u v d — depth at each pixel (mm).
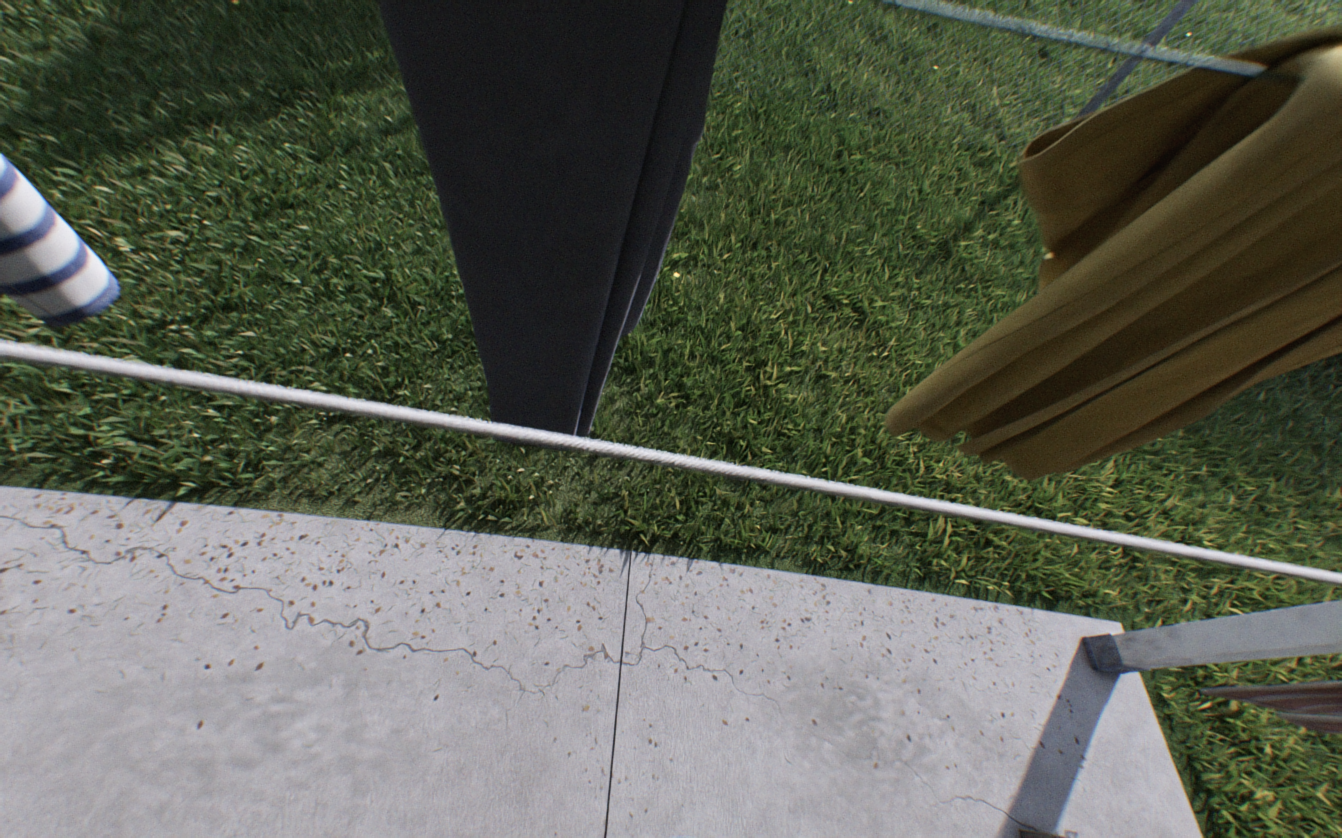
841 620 1982
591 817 1594
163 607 1644
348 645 1673
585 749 1661
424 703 1641
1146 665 1959
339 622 1696
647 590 1900
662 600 1894
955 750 1861
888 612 2029
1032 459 649
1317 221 419
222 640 1631
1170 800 1928
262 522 1785
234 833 1461
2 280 492
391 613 1730
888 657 1955
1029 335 499
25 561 1646
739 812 1666
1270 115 427
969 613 2088
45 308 518
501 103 370
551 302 513
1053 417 591
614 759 1664
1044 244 567
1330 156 378
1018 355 515
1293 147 376
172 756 1506
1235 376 547
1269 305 465
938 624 2045
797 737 1784
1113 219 553
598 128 379
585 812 1596
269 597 1696
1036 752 1910
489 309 521
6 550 1651
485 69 355
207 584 1686
